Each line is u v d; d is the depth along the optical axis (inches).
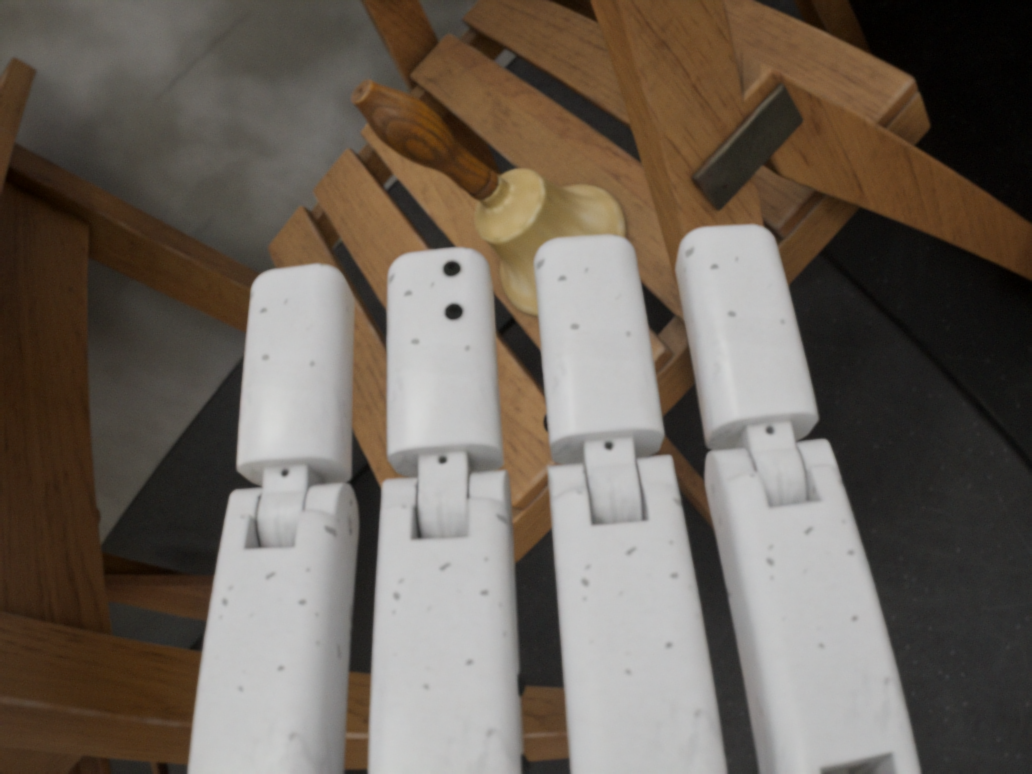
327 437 3.71
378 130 12.81
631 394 3.64
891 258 31.11
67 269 20.97
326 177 24.54
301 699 2.90
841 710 2.66
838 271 32.74
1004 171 28.66
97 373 33.55
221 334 35.50
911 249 30.63
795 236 14.40
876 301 31.22
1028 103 28.57
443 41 23.27
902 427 28.74
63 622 12.97
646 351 3.78
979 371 27.32
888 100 13.25
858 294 31.64
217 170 29.70
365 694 17.72
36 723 10.99
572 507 3.39
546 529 16.85
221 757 2.73
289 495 3.64
